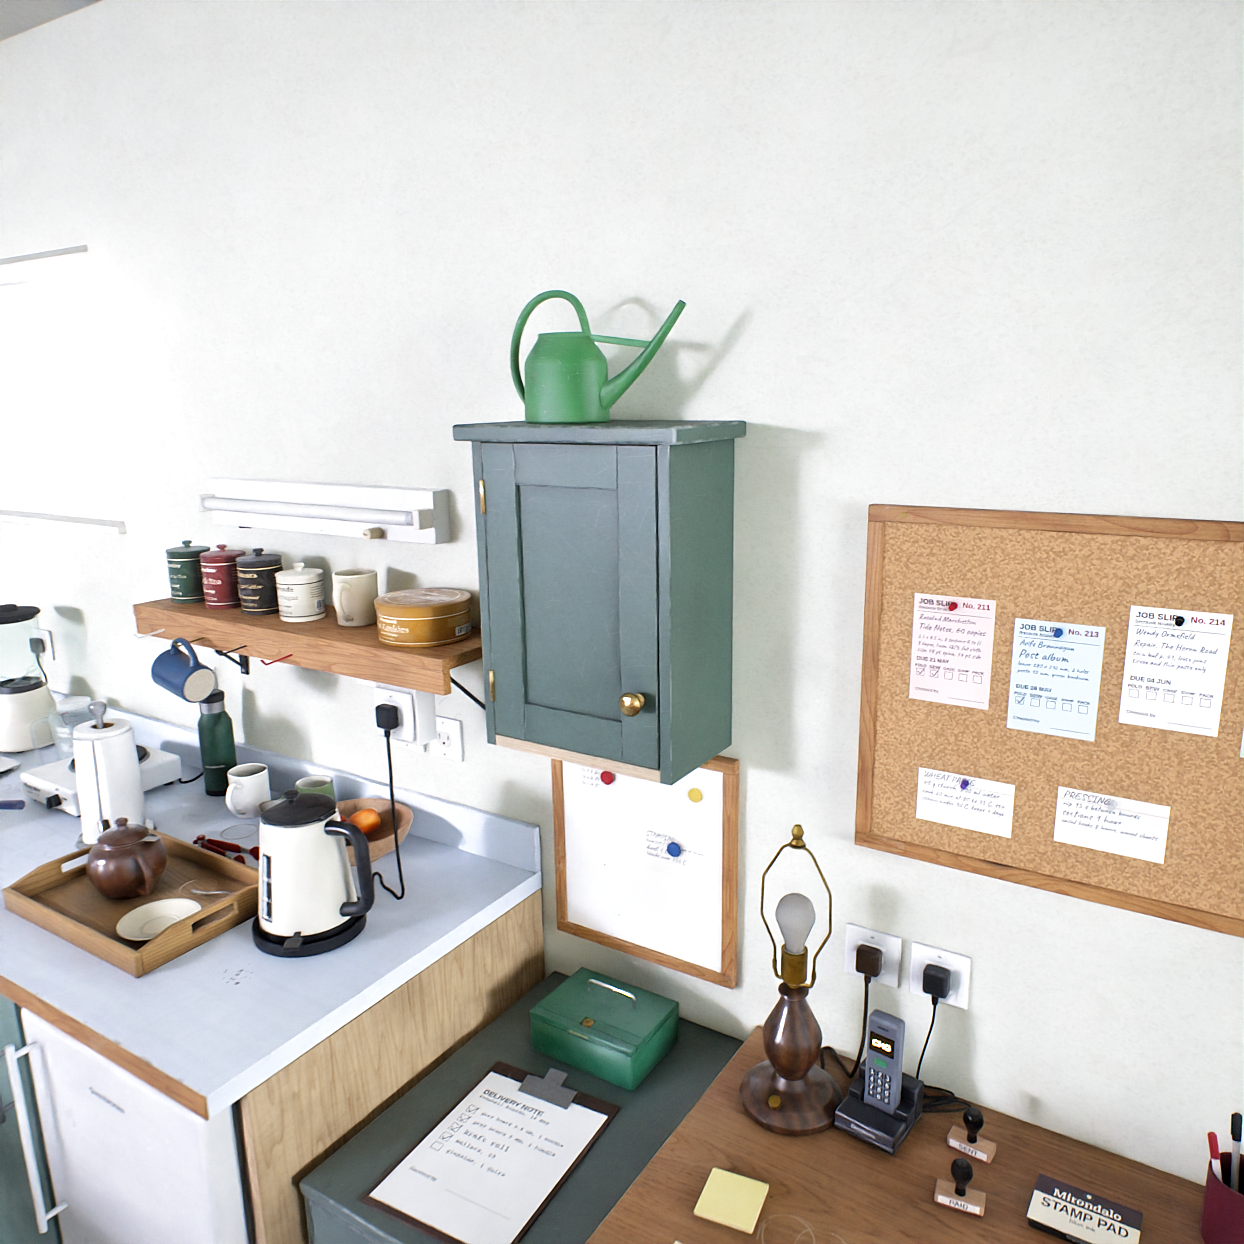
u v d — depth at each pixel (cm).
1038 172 114.8
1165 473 114.1
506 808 183.6
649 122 139.9
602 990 166.3
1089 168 112.0
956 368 124.2
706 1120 140.9
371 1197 133.0
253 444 201.5
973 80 116.5
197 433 210.7
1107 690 121.0
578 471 135.4
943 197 120.9
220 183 190.7
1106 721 121.8
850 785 144.2
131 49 196.7
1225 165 105.2
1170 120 107.0
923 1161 132.8
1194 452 112.1
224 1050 133.1
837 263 129.6
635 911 169.6
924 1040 146.3
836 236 128.9
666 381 146.9
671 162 139.3
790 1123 137.5
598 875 172.5
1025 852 130.6
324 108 172.4
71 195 217.6
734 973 160.9
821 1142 136.4
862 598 137.3
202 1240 136.1
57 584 255.6
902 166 122.8
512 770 180.7
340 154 172.5
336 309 180.8
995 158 116.9
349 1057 145.1
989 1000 139.4
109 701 253.5
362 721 200.8
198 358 205.4
